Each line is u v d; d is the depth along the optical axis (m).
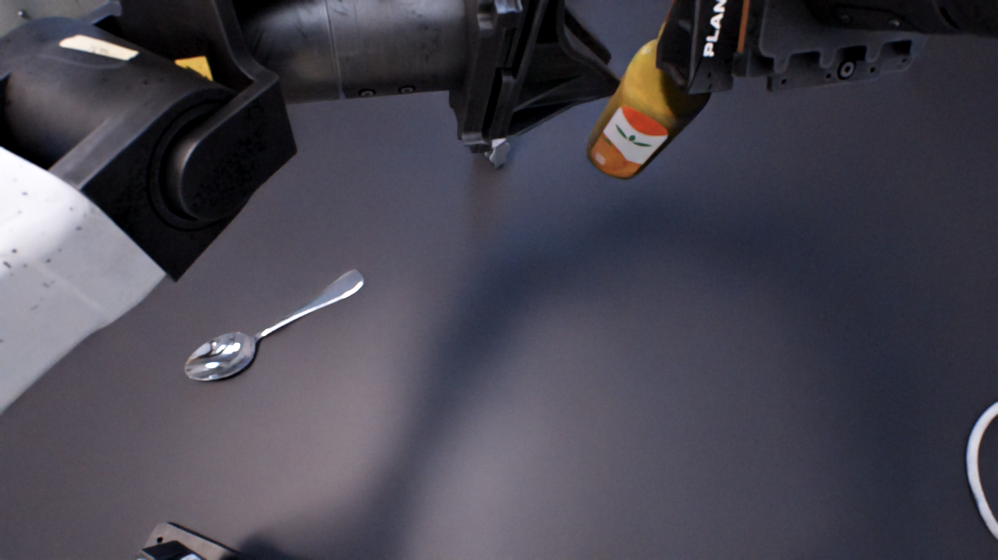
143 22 0.198
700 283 0.596
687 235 0.614
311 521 0.528
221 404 0.565
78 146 0.158
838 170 0.636
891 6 0.165
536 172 0.644
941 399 0.552
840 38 0.207
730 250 0.608
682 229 0.617
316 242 0.621
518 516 0.526
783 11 0.198
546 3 0.212
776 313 0.584
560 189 0.636
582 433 0.549
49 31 0.179
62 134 0.167
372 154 0.656
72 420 0.563
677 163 0.644
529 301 0.594
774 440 0.543
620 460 0.540
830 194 0.627
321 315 0.594
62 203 0.153
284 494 0.537
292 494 0.536
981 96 0.664
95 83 0.169
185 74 0.180
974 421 0.545
